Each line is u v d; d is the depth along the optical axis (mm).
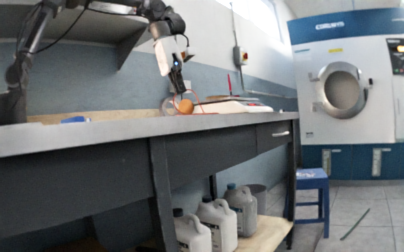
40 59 734
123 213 1073
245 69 2131
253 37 2334
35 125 376
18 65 356
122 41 1024
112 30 866
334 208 1699
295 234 1420
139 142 435
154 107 1268
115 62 1059
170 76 659
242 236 1137
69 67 858
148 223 1195
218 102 1216
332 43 2154
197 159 570
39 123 382
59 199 297
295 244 1286
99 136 337
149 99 1240
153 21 621
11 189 228
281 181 2818
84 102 930
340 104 2645
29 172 258
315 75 2361
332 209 1690
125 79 1112
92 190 349
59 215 292
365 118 2021
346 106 2590
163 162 470
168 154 495
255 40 2369
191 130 510
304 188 1330
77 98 900
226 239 951
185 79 1472
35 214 257
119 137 367
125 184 405
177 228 852
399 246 831
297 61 2478
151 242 1125
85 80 930
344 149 2220
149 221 1202
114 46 1048
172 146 505
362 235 1140
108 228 992
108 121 351
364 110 2020
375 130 1949
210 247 851
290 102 3226
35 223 254
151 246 1079
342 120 2210
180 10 1436
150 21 615
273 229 1165
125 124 377
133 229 1111
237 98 1115
